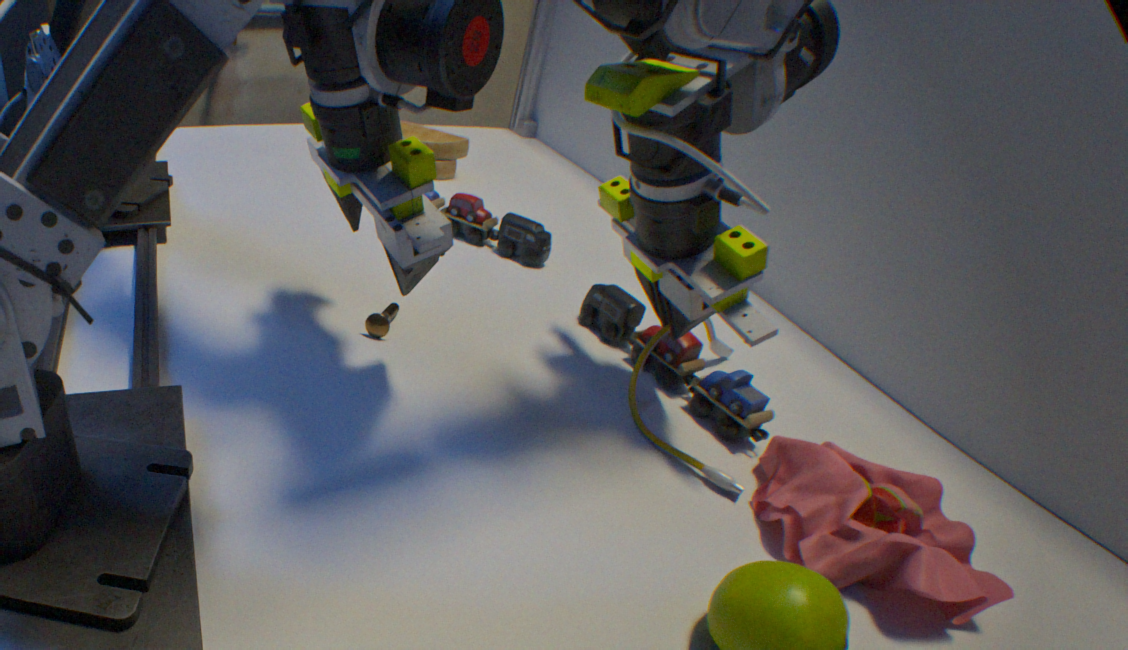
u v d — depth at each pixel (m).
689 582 0.374
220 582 0.374
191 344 0.556
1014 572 0.377
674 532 0.405
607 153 0.908
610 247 0.743
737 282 0.381
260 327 0.578
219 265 0.668
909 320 0.507
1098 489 0.395
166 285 0.635
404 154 0.401
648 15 0.287
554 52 0.996
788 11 0.291
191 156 0.946
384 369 0.533
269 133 1.045
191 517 0.376
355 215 0.551
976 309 0.456
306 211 0.783
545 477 0.442
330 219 0.765
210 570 0.381
